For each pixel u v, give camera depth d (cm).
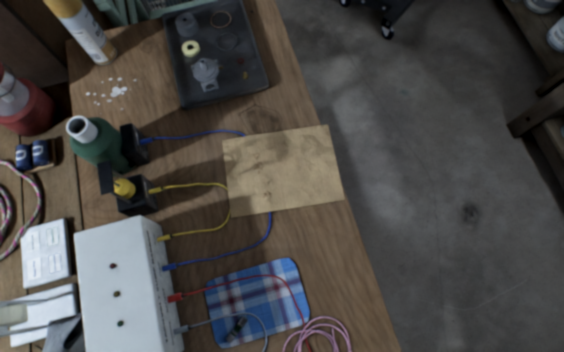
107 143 66.4
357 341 65.6
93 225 73.9
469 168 165.9
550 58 168.1
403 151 169.4
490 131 171.7
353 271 69.7
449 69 183.5
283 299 68.1
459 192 162.3
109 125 67.7
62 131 90.2
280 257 71.0
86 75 86.0
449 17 194.3
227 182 76.0
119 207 67.3
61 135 89.8
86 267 59.9
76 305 74.9
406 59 186.1
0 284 78.2
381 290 149.5
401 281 150.4
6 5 75.1
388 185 164.2
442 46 188.2
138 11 136.7
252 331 66.4
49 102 88.7
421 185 163.8
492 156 167.5
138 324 56.8
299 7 198.8
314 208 74.0
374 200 162.1
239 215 73.6
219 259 71.1
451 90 179.5
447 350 141.4
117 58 87.3
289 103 82.0
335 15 196.4
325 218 73.3
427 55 186.6
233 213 73.6
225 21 89.9
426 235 156.4
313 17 196.3
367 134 172.7
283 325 66.6
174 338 61.9
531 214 158.2
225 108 82.0
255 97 82.8
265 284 69.1
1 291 77.8
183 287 69.5
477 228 156.8
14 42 83.5
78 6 71.2
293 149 78.2
